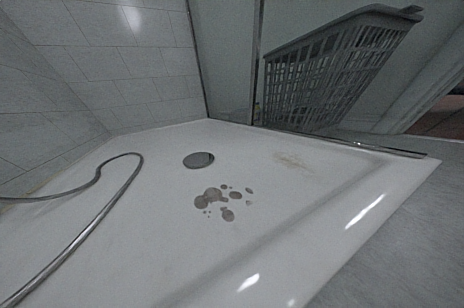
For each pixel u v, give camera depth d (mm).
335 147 312
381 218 137
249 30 849
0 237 193
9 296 131
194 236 164
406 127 514
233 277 108
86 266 148
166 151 485
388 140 494
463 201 236
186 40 732
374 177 194
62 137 447
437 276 155
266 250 124
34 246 181
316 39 340
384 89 502
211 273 124
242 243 149
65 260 157
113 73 680
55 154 391
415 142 454
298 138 393
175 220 190
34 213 243
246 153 375
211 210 199
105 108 753
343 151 299
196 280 122
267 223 167
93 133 647
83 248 168
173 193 249
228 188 242
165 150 498
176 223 185
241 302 94
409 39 416
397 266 168
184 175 306
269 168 286
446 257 170
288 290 96
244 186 241
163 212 208
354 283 159
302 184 226
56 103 496
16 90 368
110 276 135
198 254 144
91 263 150
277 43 778
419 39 402
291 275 104
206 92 961
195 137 621
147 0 587
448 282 150
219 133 632
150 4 598
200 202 217
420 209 233
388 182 180
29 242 188
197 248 150
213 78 930
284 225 159
